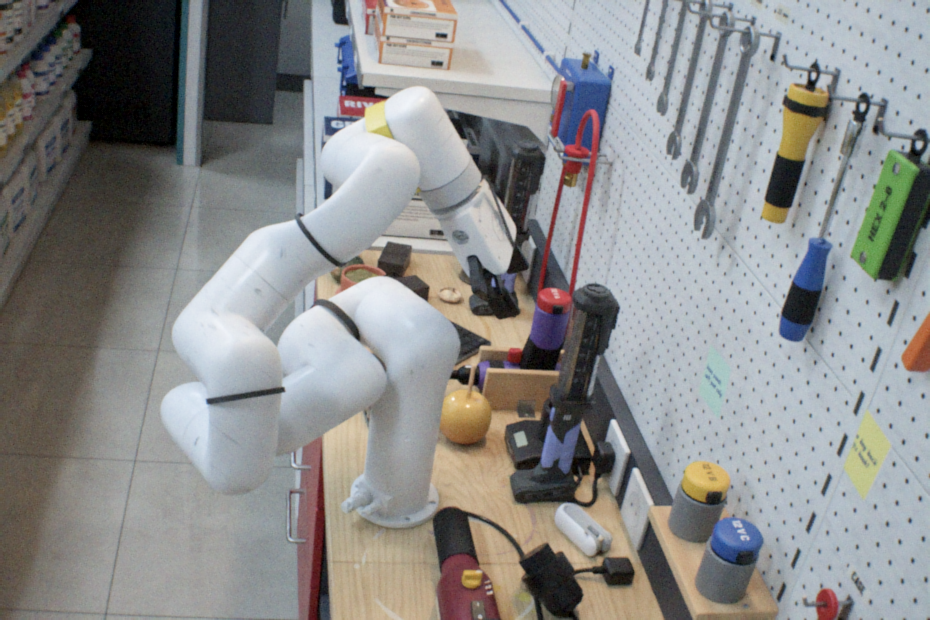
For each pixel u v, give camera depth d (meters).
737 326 1.219
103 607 2.309
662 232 1.474
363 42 2.188
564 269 1.956
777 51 1.143
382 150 1.071
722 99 1.289
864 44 0.962
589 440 1.648
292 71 6.301
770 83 1.159
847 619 0.936
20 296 3.489
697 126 1.365
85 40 4.579
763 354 1.149
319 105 2.964
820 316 1.029
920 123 0.869
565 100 1.784
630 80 1.638
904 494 0.865
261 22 5.135
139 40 4.623
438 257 2.169
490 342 1.864
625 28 1.672
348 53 2.853
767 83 1.167
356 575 1.299
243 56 5.209
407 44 2.038
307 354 1.257
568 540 1.421
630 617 1.300
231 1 5.056
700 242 1.339
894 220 0.849
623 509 1.455
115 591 2.362
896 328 0.893
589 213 1.820
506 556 1.374
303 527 2.140
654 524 1.179
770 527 1.104
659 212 1.489
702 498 1.120
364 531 1.376
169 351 3.330
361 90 2.703
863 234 0.893
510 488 1.508
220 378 1.030
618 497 1.504
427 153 1.146
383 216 1.084
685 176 1.308
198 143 4.713
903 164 0.839
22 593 2.297
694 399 1.331
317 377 1.222
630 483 1.435
